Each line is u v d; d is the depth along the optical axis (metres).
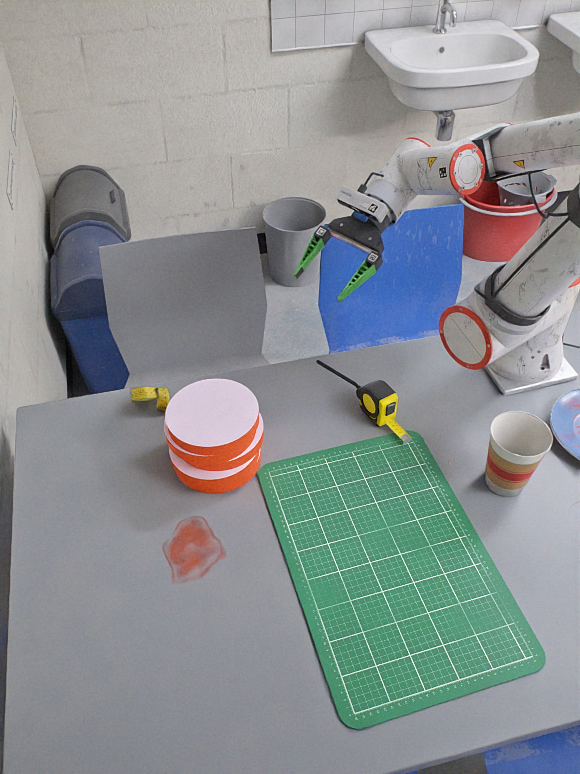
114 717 0.907
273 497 1.144
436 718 0.904
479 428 1.252
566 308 1.216
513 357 1.296
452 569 1.051
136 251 1.558
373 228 1.207
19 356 1.575
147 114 2.379
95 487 1.164
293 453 1.213
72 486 1.165
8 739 0.888
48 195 2.496
